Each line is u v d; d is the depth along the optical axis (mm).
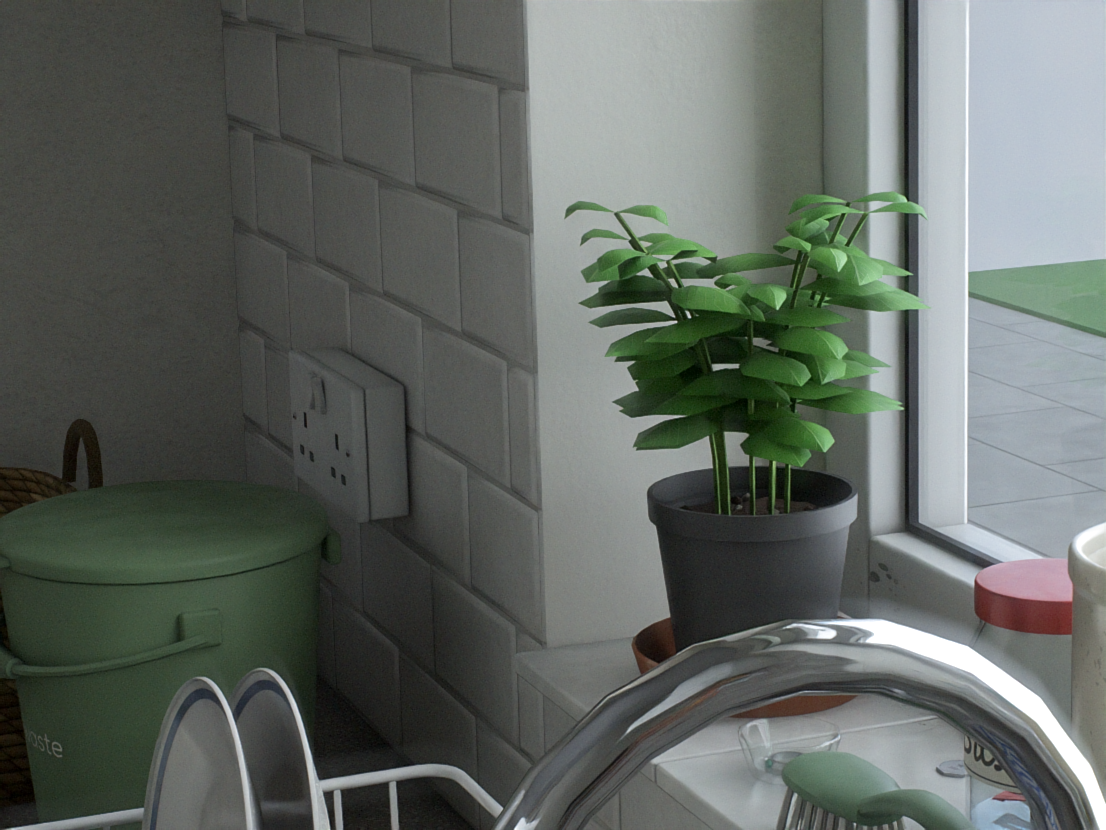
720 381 1369
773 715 1393
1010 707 826
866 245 1488
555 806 777
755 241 1523
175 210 2065
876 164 1480
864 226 1487
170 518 1596
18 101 2007
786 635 799
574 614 1526
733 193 1512
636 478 1524
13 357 2042
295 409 1813
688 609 1412
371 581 1825
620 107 1478
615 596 1533
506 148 1489
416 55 1619
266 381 2032
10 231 2023
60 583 1542
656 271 1363
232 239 2085
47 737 1586
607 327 1500
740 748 1351
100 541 1558
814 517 1383
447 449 1645
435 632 1702
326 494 1763
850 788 1184
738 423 1400
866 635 807
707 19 1487
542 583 1516
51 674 1544
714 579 1394
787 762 1328
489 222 1532
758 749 1347
